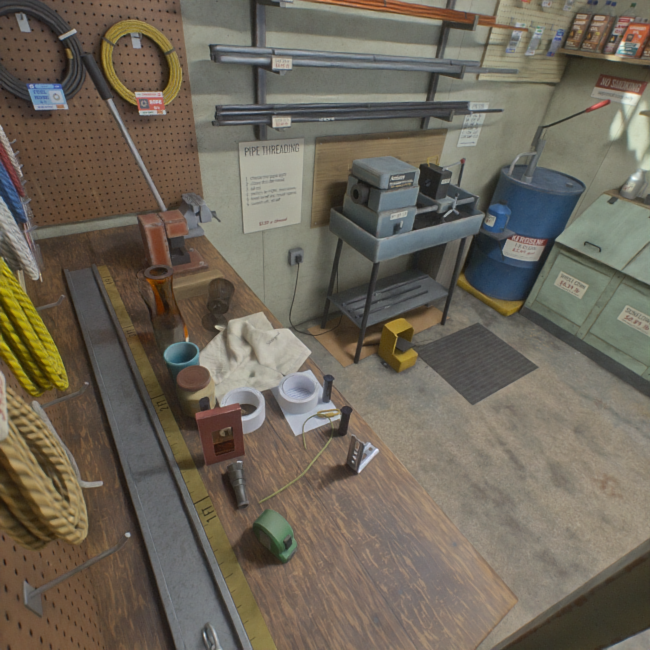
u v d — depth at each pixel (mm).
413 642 620
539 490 1838
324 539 728
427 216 2256
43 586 388
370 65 1667
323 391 959
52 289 1235
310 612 638
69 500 297
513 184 2633
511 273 2912
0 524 233
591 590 316
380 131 2120
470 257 3466
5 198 624
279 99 1708
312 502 781
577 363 2596
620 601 296
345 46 1744
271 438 887
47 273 1299
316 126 1883
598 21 2327
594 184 2770
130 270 1360
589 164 2759
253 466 829
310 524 747
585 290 2543
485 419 2143
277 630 615
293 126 1816
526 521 1714
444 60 1968
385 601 660
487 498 1781
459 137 2500
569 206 2605
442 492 1782
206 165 1688
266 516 683
